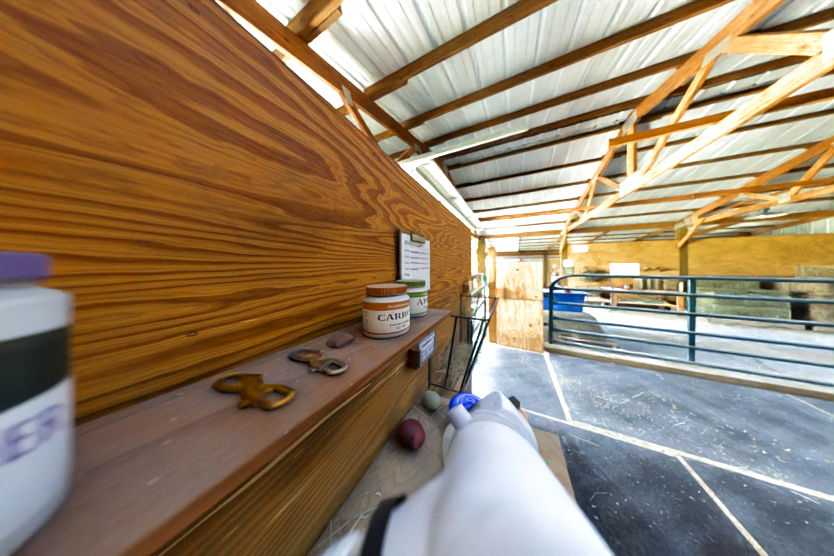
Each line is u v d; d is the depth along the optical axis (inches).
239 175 9.56
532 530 2.48
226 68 9.14
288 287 11.61
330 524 13.92
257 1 35.51
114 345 6.54
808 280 61.89
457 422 6.20
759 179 120.00
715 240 168.20
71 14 5.93
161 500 4.03
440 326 35.86
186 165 8.00
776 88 40.61
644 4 45.48
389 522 3.34
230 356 9.22
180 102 7.87
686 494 35.40
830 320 121.79
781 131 95.35
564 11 45.22
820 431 48.79
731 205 149.33
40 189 5.52
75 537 3.48
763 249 156.81
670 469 39.75
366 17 42.44
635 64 64.24
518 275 97.77
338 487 14.84
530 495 2.80
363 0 39.24
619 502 34.22
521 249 359.43
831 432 48.49
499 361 84.88
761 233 195.21
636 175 86.47
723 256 166.15
